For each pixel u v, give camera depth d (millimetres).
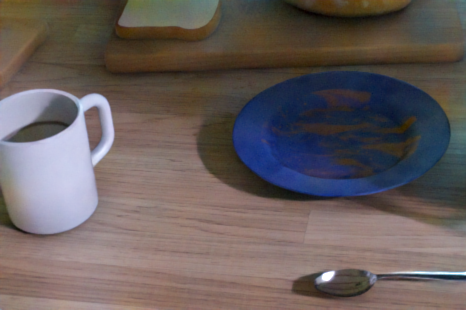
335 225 813
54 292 773
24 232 834
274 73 1006
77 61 1053
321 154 883
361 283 751
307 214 826
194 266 786
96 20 1122
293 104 933
